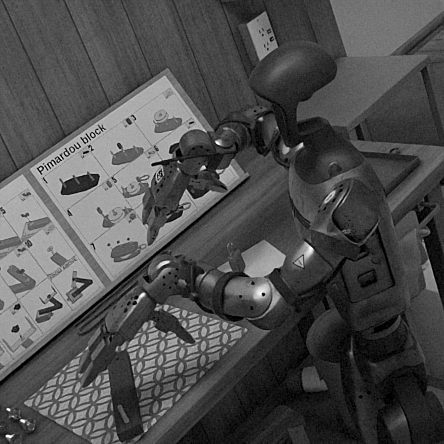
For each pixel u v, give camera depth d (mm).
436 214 1837
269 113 1668
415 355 1503
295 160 1448
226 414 2368
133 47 2038
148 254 1898
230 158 1576
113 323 1340
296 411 2224
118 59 2015
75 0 1924
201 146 1543
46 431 1508
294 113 1306
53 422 1524
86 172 1906
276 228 1807
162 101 2034
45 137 1916
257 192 1989
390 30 2888
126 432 1376
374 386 1526
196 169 1566
